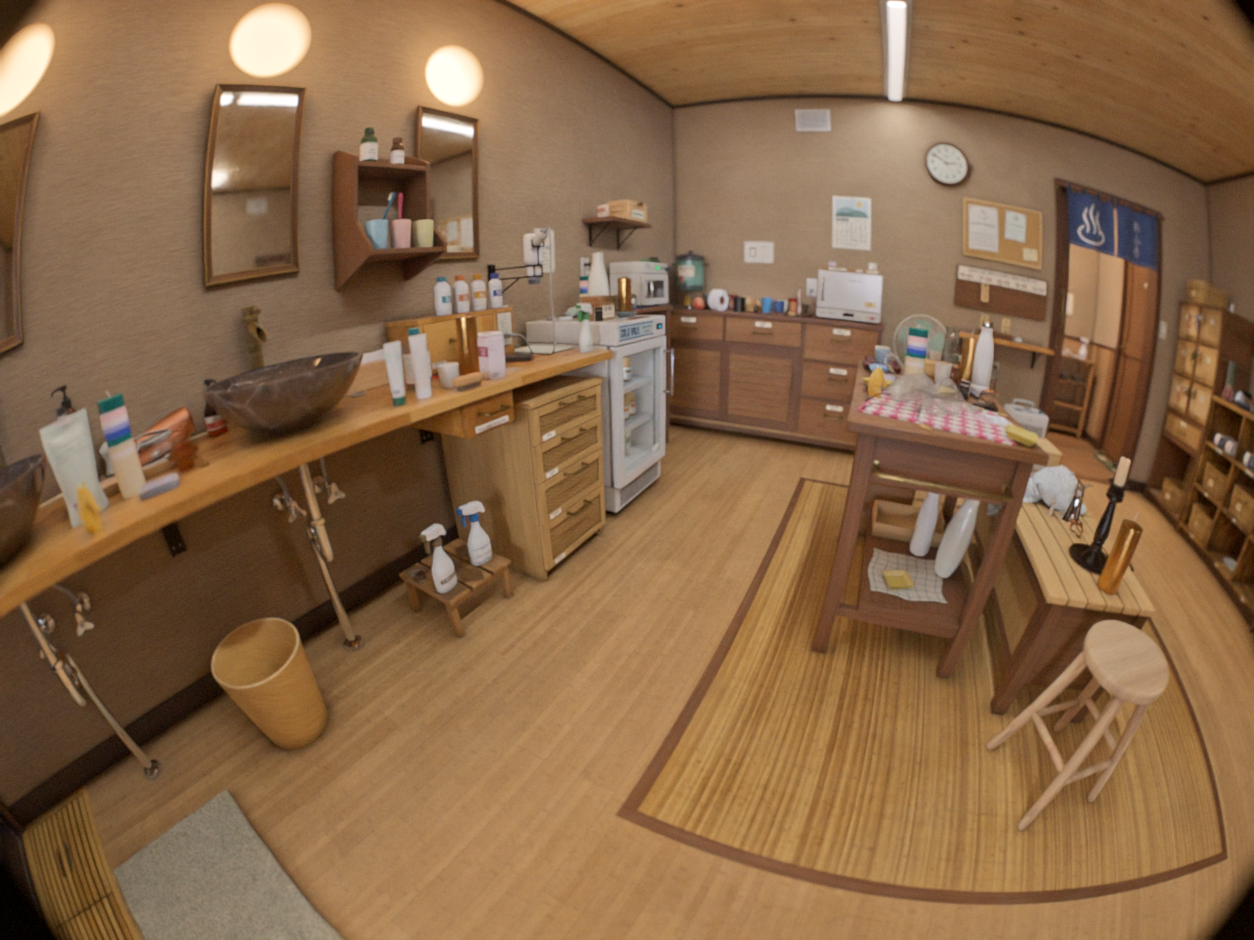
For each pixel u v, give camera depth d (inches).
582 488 68.34
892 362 68.59
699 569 66.84
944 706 38.31
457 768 34.99
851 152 95.10
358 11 33.44
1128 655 20.19
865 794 30.88
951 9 39.20
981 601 37.74
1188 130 25.73
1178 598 39.49
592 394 66.12
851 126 92.14
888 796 30.08
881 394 46.15
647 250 114.38
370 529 57.73
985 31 41.10
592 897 24.13
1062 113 55.64
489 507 64.82
